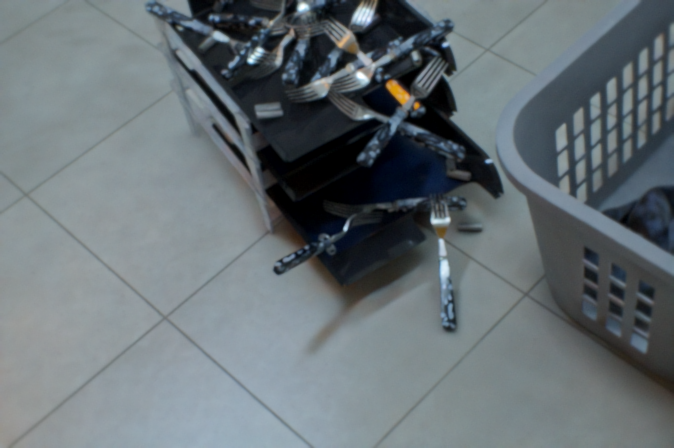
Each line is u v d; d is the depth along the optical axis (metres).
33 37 1.652
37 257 1.346
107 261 1.329
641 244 0.927
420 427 1.127
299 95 1.231
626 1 1.149
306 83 1.244
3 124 1.523
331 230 1.273
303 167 1.242
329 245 1.206
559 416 1.118
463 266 1.264
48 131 1.503
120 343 1.242
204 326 1.246
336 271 1.211
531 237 1.282
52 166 1.454
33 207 1.406
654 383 1.132
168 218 1.367
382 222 1.272
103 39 1.630
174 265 1.313
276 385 1.181
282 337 1.223
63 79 1.576
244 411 1.163
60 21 1.672
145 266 1.317
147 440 1.152
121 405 1.185
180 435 1.151
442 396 1.149
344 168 1.228
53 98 1.549
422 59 1.251
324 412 1.151
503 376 1.158
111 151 1.461
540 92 1.073
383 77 1.208
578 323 1.193
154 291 1.289
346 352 1.200
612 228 0.943
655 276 0.965
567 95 1.117
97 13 1.676
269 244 1.319
